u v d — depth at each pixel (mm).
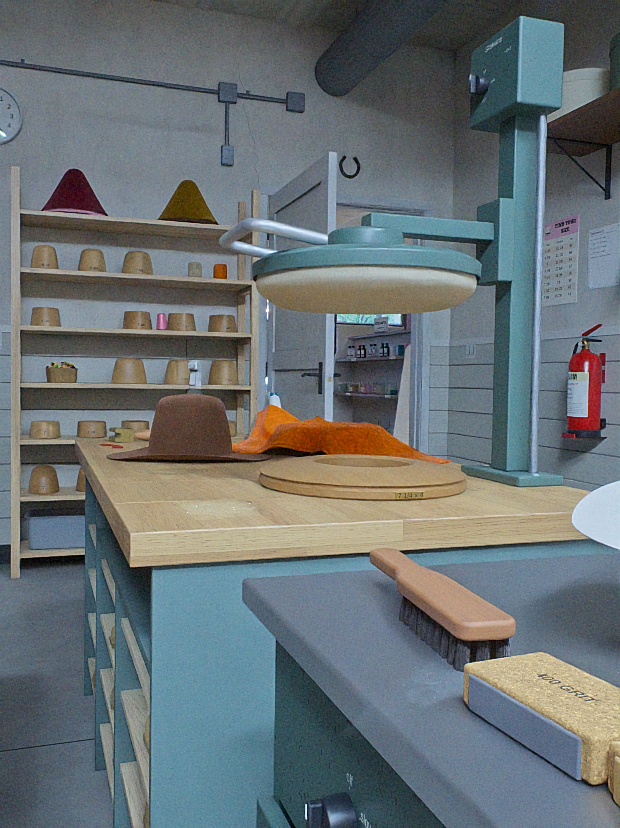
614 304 3594
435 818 459
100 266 4088
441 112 4942
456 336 4945
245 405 4606
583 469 3791
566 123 3323
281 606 691
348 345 7837
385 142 4828
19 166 4158
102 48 4269
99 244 4305
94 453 2036
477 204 4713
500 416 1602
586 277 3778
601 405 3671
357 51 4146
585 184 3787
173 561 1027
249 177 4561
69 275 3973
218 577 1058
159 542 1021
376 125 4804
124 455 1940
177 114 4413
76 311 4281
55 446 4271
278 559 1085
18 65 4116
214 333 4186
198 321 4499
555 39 1506
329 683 551
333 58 4379
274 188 4598
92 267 4063
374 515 1164
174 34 4390
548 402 4050
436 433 5021
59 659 2803
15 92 4137
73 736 2207
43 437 4009
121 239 4342
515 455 1586
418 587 623
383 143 4824
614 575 823
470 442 4776
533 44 1491
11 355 3864
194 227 4136
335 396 7815
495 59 1559
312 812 570
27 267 4191
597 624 654
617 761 373
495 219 1550
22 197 4169
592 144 3583
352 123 4753
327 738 630
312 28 4647
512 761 416
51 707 2398
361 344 7662
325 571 1108
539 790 387
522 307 1577
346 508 1224
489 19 4512
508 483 1530
